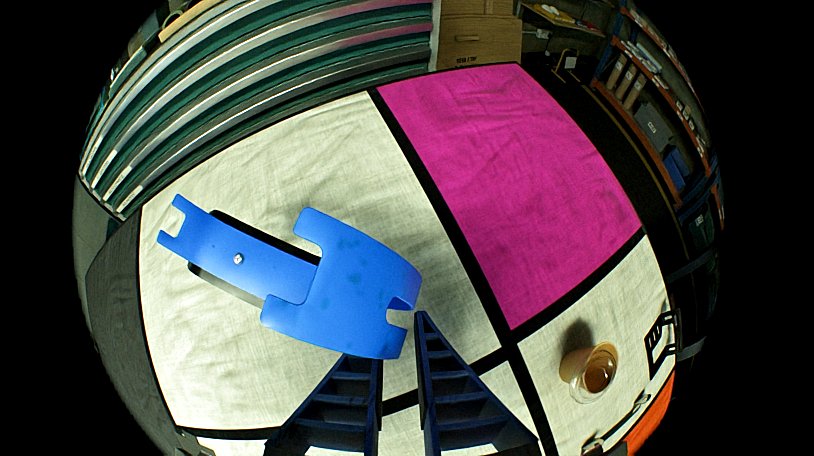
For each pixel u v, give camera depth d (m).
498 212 0.329
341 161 0.363
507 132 0.383
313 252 0.313
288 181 0.353
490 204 0.333
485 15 1.011
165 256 0.310
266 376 0.252
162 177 0.445
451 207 0.332
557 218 0.324
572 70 1.626
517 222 0.323
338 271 0.072
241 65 0.358
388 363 0.262
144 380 0.214
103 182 0.286
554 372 0.246
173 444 0.160
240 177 0.361
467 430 0.056
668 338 0.228
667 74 0.790
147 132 0.324
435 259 0.307
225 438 0.205
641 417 0.171
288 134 0.390
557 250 0.307
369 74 0.524
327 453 0.214
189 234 0.133
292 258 0.167
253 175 0.361
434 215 0.329
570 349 0.255
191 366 0.246
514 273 0.298
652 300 0.264
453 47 1.098
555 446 0.199
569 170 0.356
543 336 0.265
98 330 0.215
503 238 0.315
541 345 0.261
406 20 0.420
